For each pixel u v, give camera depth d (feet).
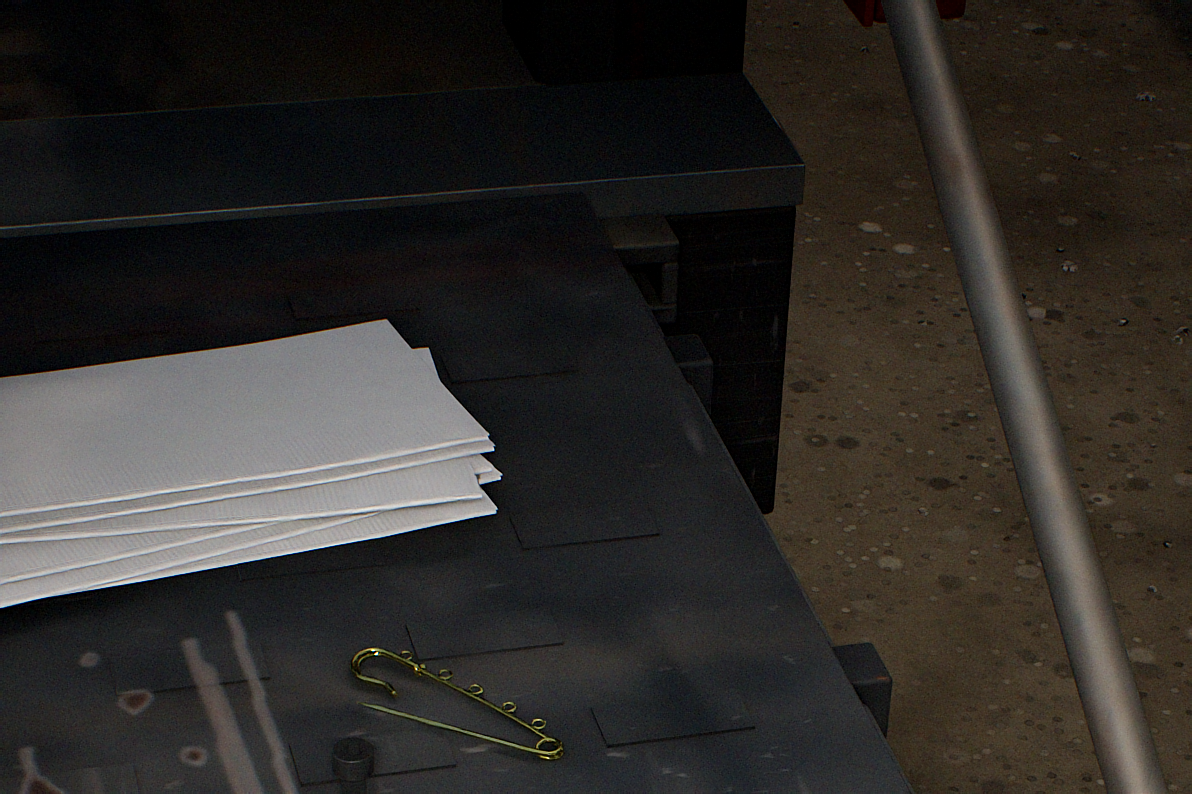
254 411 3.616
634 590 3.491
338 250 4.112
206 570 3.475
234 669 3.317
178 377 3.715
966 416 8.699
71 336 3.878
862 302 9.212
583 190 4.324
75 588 3.379
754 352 4.586
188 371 3.733
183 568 3.452
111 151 4.310
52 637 3.353
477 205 4.240
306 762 3.191
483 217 4.212
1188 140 10.255
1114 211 9.797
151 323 3.916
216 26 4.670
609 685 3.338
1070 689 7.642
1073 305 9.271
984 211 2.686
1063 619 2.555
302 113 4.442
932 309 9.201
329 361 3.753
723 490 3.675
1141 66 10.721
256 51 4.605
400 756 3.208
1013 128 10.255
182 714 3.253
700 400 4.118
